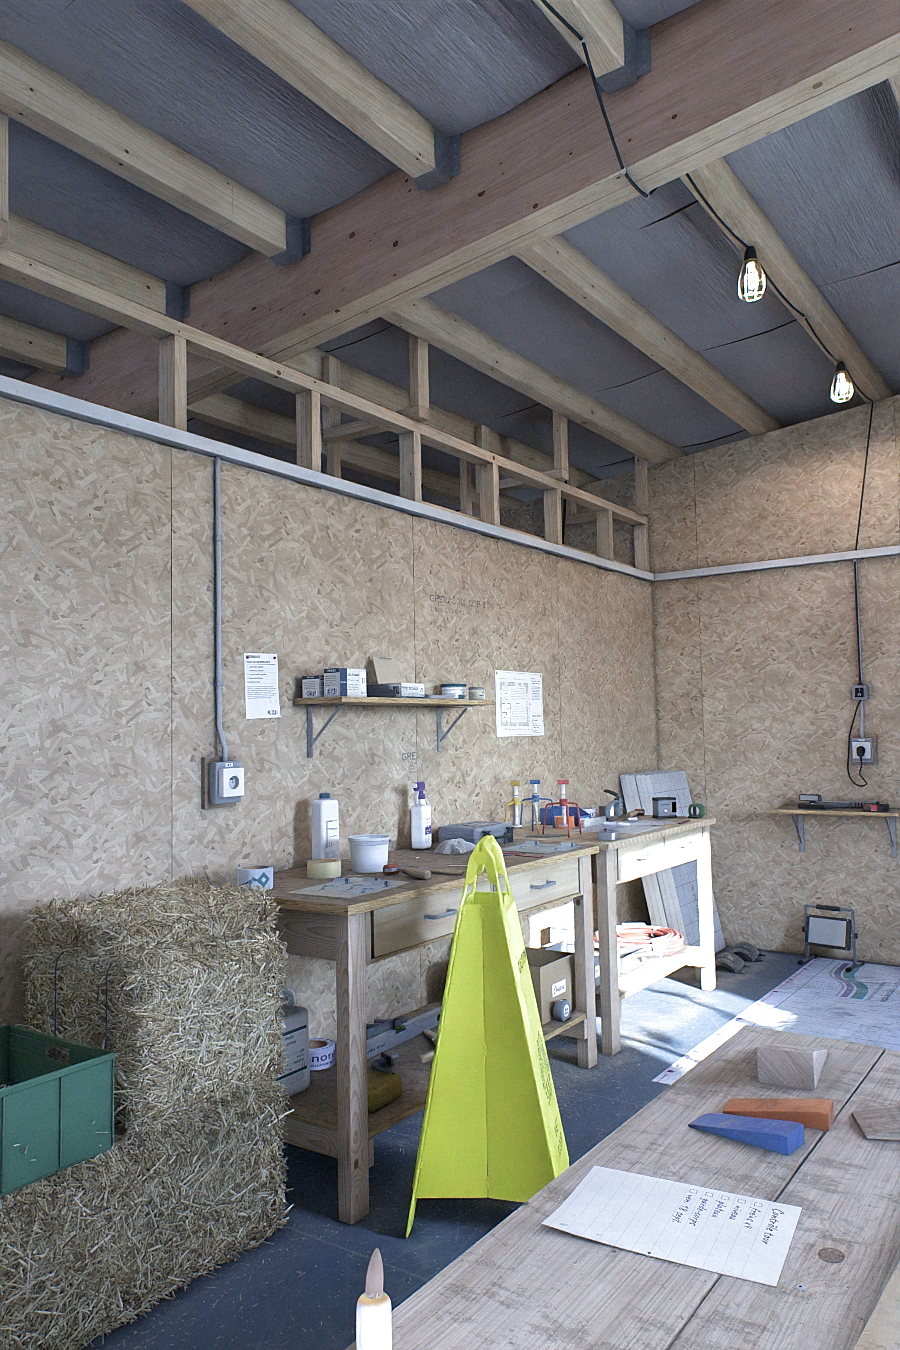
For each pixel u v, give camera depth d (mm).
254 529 3155
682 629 5703
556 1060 3653
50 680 2529
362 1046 2536
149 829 2759
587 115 2647
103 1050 2104
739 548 5529
